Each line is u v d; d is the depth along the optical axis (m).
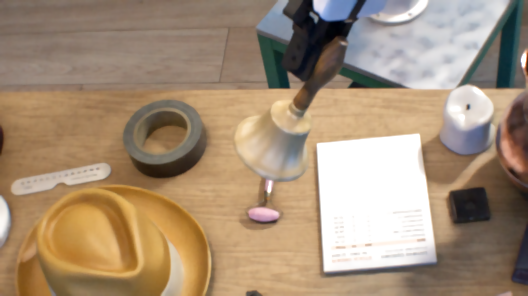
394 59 1.490
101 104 1.401
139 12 2.592
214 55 2.447
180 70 2.433
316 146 1.295
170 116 1.337
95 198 1.171
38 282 1.221
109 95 1.410
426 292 1.135
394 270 1.160
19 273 1.218
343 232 1.196
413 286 1.143
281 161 0.868
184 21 2.542
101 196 1.165
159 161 1.271
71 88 2.453
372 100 1.330
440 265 1.154
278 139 0.856
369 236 1.187
